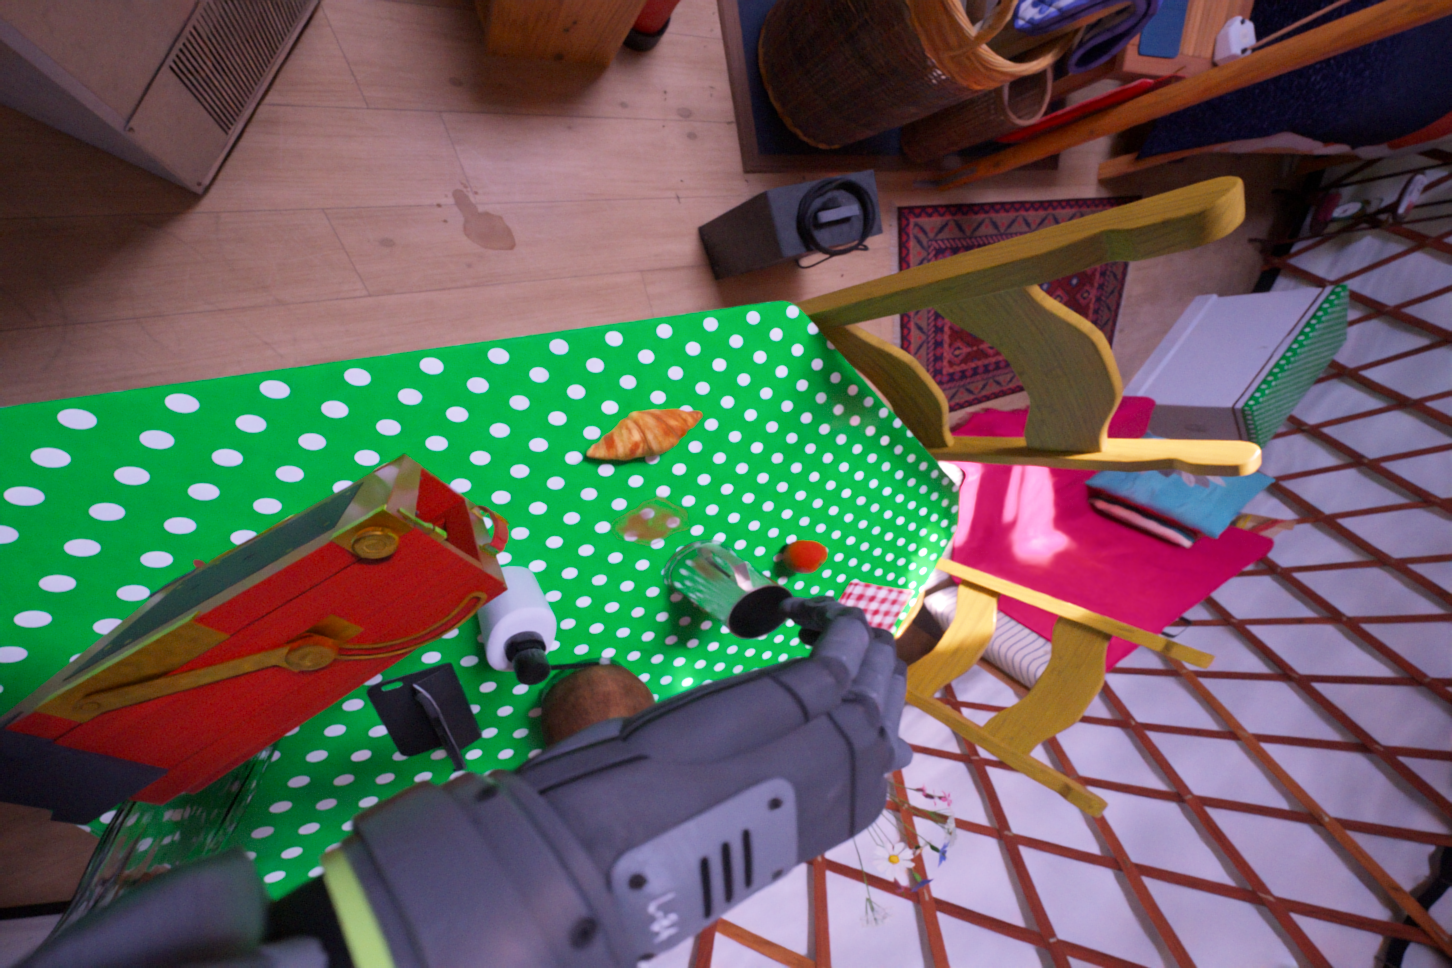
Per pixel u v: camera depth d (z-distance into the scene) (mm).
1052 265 382
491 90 915
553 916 69
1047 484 1751
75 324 779
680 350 506
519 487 478
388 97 853
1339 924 1315
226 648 227
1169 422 2511
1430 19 777
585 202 1056
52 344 775
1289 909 1357
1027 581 1653
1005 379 1998
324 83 812
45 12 437
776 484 638
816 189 969
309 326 914
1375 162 2412
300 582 232
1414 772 1552
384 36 825
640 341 482
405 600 258
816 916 1397
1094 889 1493
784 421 606
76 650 364
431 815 78
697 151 1126
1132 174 1915
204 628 219
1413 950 1262
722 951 1320
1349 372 2423
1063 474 1782
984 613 1083
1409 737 1659
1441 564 1963
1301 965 1268
